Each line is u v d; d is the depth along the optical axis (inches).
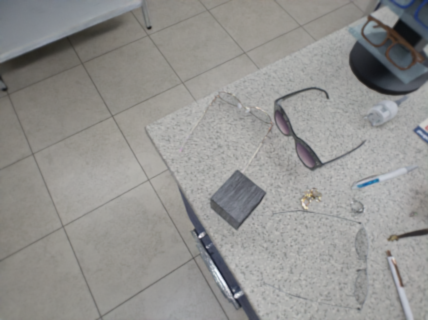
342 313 17.53
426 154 21.95
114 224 55.36
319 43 26.41
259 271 18.45
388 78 24.07
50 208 56.48
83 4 66.76
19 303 49.72
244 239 19.25
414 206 20.29
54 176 59.18
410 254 18.97
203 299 50.28
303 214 19.97
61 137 62.84
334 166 21.46
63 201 57.08
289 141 22.27
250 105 23.58
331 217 19.91
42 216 55.83
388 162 21.64
